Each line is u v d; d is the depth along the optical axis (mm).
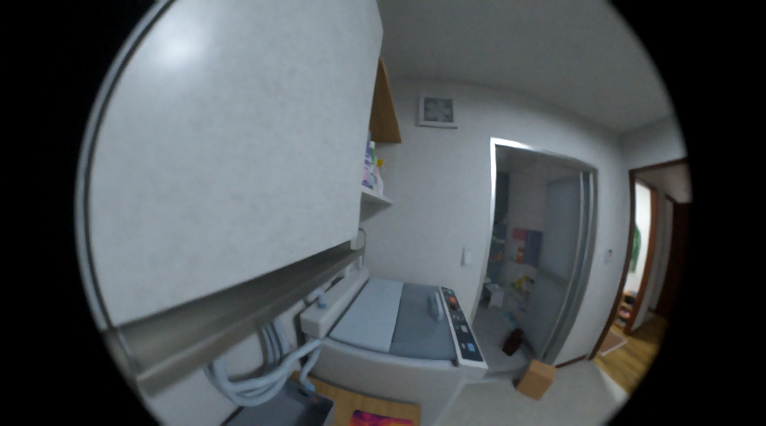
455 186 909
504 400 568
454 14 409
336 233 228
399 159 975
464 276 889
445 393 301
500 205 2338
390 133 829
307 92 125
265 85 80
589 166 669
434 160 934
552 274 1007
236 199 79
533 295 1228
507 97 823
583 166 703
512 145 827
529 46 419
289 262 133
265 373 232
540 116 770
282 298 101
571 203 878
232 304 81
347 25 151
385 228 987
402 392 326
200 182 54
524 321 1231
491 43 509
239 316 77
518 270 1793
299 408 241
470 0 311
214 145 58
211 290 59
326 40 124
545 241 1221
